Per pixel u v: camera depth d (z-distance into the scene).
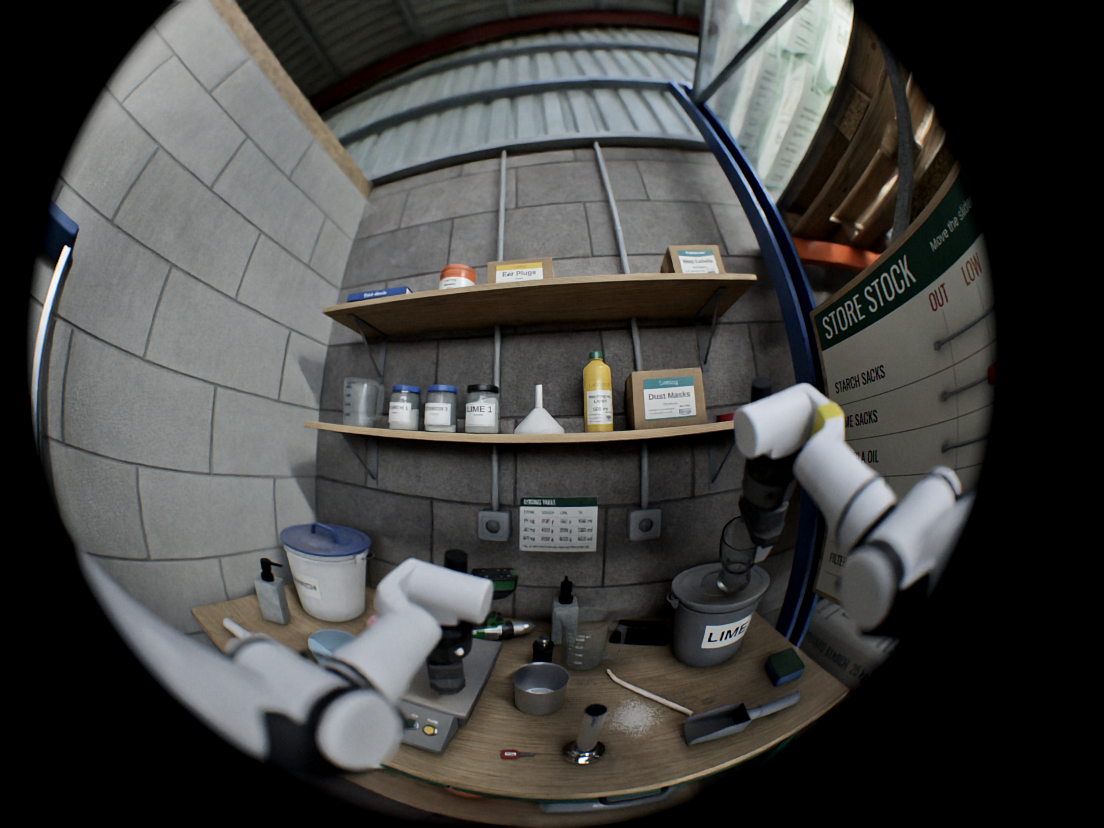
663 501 0.691
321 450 0.933
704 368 0.763
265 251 0.733
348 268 1.154
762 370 0.723
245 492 0.592
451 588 0.289
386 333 0.976
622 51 2.010
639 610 0.599
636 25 2.339
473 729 0.212
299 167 0.816
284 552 0.665
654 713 0.203
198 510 0.409
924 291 0.118
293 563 0.509
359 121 2.309
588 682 0.346
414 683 0.284
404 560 0.768
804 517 0.420
